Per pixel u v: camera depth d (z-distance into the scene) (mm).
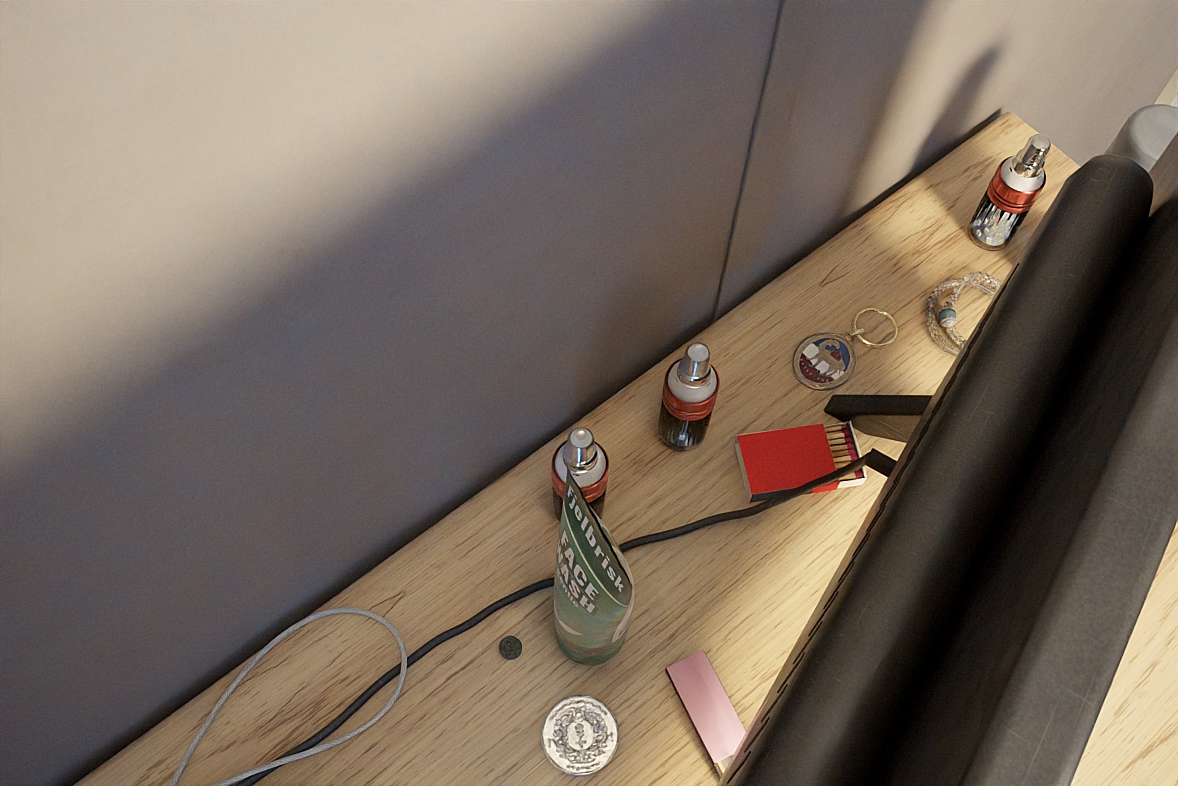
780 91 561
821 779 322
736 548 654
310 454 512
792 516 665
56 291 338
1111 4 835
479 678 612
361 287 444
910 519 363
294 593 609
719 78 517
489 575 639
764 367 712
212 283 383
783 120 588
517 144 445
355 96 364
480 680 611
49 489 403
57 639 480
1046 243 422
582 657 605
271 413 466
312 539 577
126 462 423
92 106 299
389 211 421
